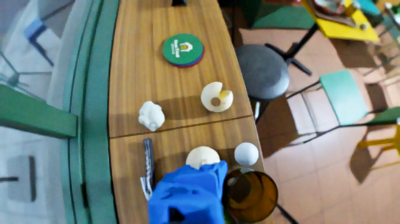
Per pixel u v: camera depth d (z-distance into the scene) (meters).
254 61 0.670
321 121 1.316
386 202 1.083
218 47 0.359
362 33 0.704
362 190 1.134
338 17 0.715
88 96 0.320
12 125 0.149
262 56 0.680
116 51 0.352
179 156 0.292
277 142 1.255
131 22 0.379
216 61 0.348
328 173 1.187
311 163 1.211
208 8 0.397
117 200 0.265
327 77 0.928
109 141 0.296
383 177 1.164
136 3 0.402
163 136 0.301
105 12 0.394
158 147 0.295
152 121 0.269
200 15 0.388
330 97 0.888
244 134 0.307
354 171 1.189
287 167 1.201
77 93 0.310
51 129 0.215
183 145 0.298
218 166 0.189
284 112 1.327
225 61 0.349
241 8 1.628
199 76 0.337
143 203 0.266
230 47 0.360
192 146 0.298
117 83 0.329
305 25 1.492
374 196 1.111
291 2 1.160
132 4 0.401
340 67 1.503
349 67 1.515
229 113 0.317
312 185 1.159
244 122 0.313
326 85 0.910
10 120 0.136
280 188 1.155
